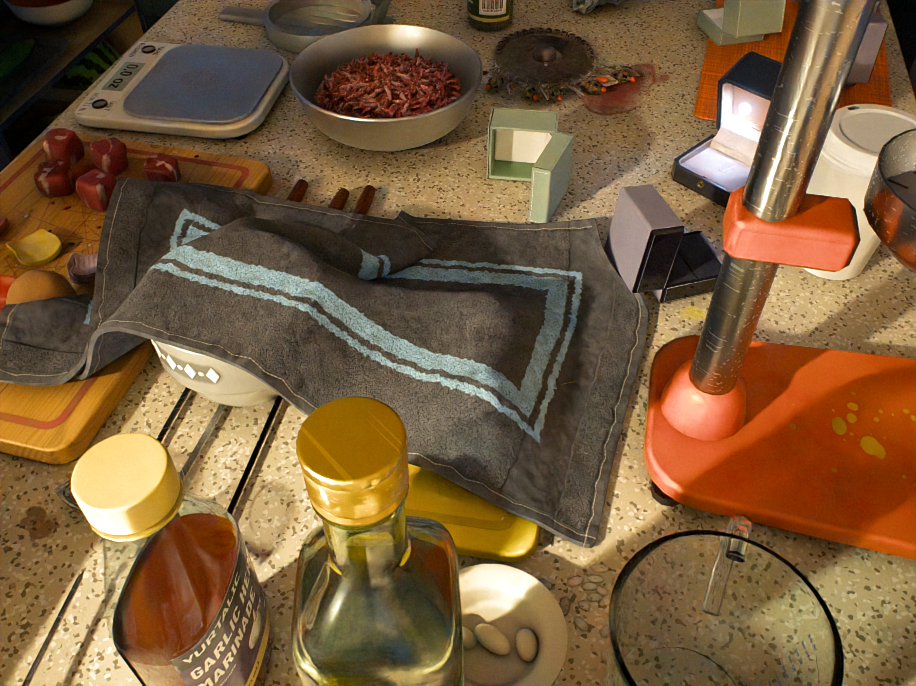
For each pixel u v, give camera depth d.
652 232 0.624
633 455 0.584
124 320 0.545
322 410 0.241
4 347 0.592
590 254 0.723
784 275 0.713
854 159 0.621
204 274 0.579
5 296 0.664
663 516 0.549
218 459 0.583
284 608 0.506
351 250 0.665
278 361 0.533
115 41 2.424
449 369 0.569
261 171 0.789
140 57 0.946
